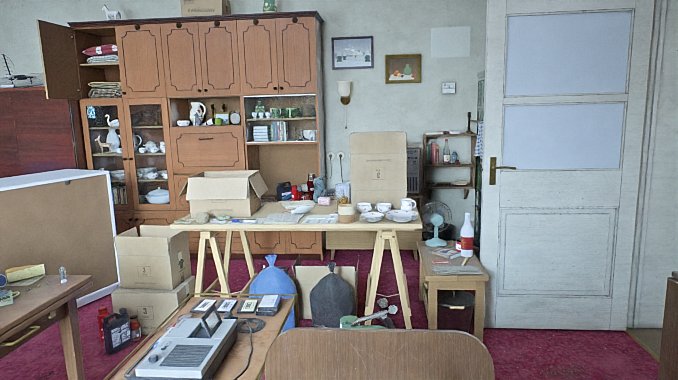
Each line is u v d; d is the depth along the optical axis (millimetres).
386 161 2987
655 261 2860
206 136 4280
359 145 2986
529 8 2629
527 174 2789
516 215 2843
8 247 2981
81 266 3455
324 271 3113
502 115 2747
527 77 2710
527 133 2765
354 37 4415
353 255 4524
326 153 4653
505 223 2864
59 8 4657
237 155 4283
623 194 2756
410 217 2665
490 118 2753
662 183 2776
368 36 4400
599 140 2733
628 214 2773
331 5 4402
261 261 4421
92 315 3342
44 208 3180
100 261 3600
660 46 2638
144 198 4829
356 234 4288
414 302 3410
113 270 3712
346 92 4359
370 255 4510
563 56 2672
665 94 2689
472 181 4443
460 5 4293
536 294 2923
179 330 1428
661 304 2902
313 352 1150
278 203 3332
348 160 4644
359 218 2820
